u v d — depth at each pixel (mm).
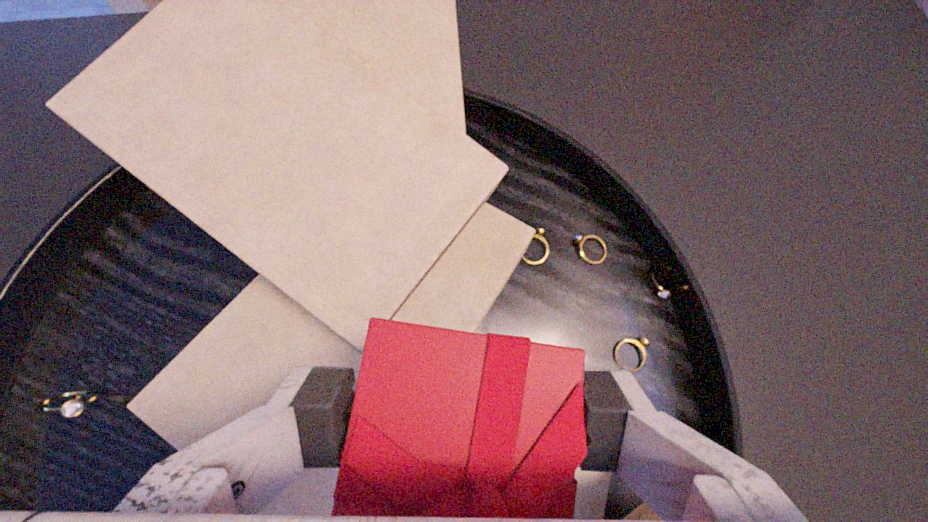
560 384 88
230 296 213
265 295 184
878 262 287
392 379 89
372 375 89
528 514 79
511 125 259
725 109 312
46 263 192
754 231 280
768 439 236
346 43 220
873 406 252
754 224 282
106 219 212
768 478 65
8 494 175
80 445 184
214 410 157
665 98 307
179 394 160
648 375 231
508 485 82
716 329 220
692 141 297
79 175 227
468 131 265
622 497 209
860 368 259
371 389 88
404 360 90
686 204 279
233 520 51
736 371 246
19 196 219
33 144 229
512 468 84
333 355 172
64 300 201
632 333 238
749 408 240
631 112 298
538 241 248
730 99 316
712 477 66
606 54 312
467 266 200
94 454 183
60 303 200
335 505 84
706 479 65
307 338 175
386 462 83
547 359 89
